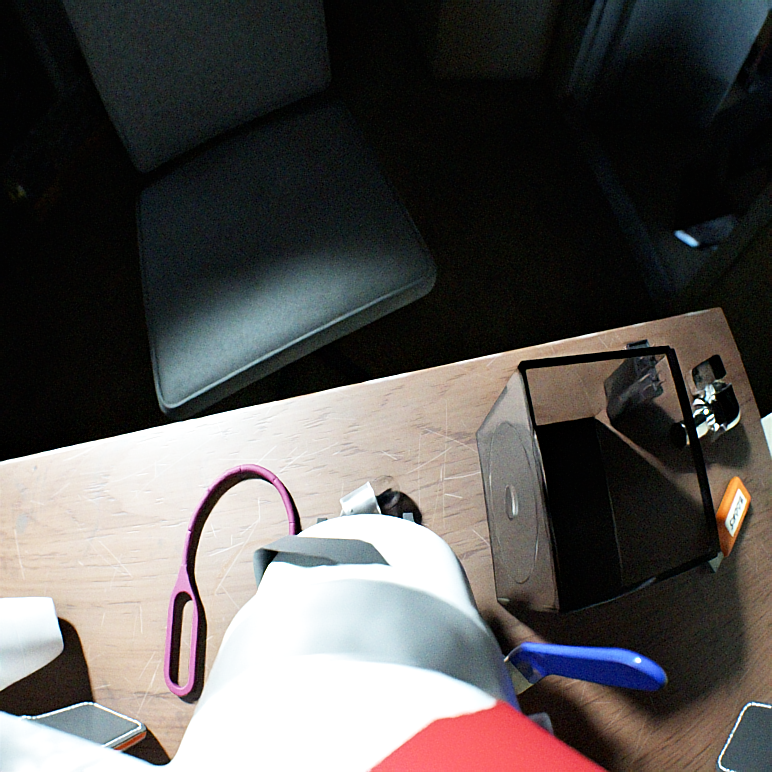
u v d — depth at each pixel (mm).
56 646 155
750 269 713
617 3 1002
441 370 224
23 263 1183
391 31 1582
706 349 231
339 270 570
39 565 183
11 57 1103
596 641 176
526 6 1196
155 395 1009
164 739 158
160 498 200
